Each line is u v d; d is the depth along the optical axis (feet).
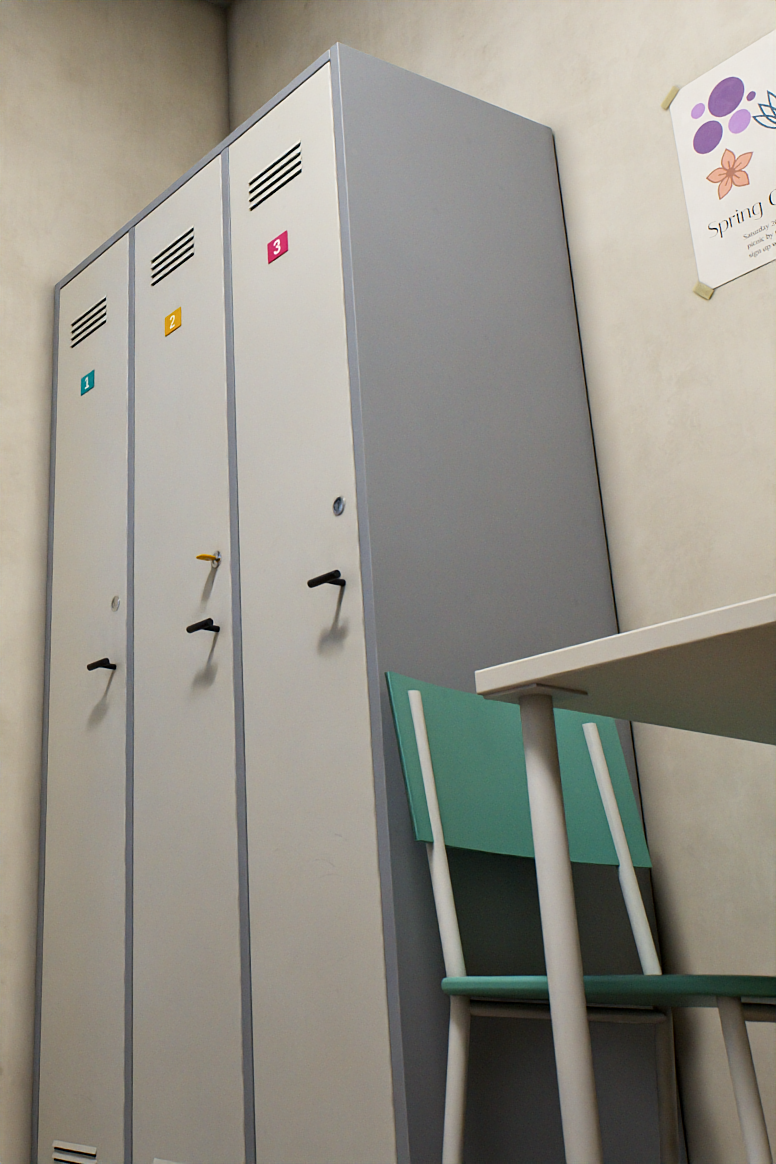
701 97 6.839
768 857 5.746
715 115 6.740
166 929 6.817
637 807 6.286
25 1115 7.589
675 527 6.474
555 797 4.437
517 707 5.978
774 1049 5.560
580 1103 4.103
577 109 7.578
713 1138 5.709
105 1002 7.162
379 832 5.643
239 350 7.296
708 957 5.891
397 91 7.167
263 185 7.417
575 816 5.815
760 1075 5.589
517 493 6.597
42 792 8.210
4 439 8.953
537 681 4.458
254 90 10.633
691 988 4.175
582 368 7.124
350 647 6.033
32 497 8.908
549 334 7.091
